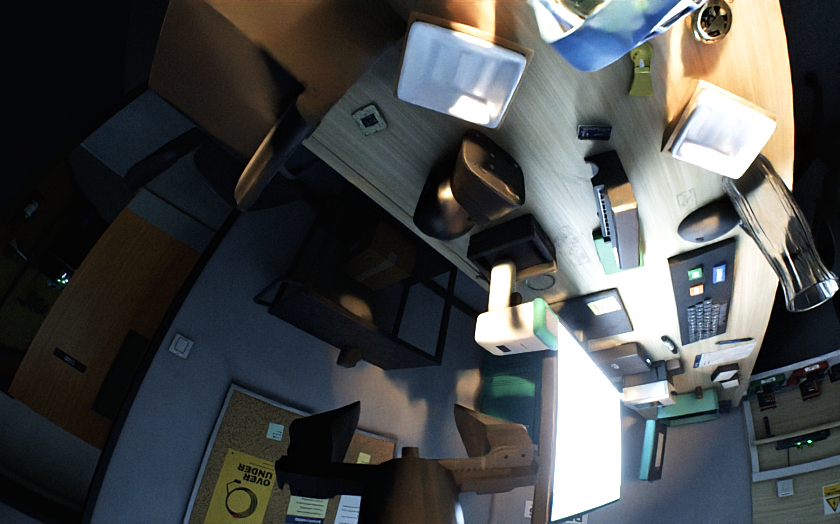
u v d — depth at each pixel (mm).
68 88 664
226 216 2237
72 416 1191
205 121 164
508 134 365
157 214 2129
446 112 306
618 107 300
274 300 1402
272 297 1478
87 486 1135
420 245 1723
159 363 987
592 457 454
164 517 747
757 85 217
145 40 937
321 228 1834
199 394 1068
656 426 1112
